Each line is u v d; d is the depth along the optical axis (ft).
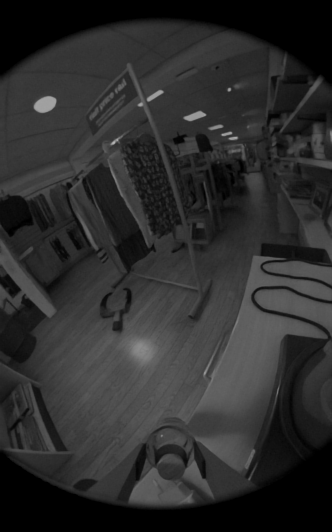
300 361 0.341
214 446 0.277
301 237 4.480
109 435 1.747
